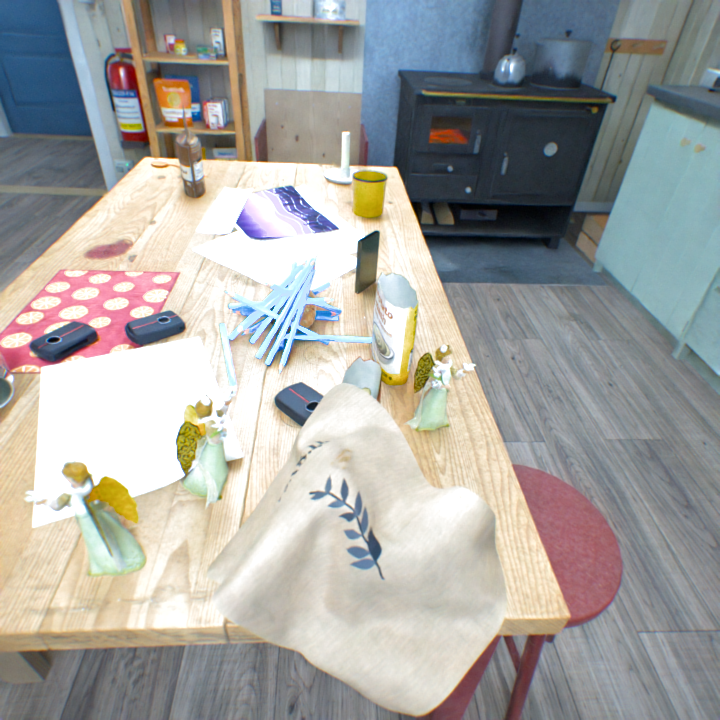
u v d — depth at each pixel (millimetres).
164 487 542
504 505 544
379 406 506
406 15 2724
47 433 596
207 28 2746
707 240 1896
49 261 946
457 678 418
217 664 1073
